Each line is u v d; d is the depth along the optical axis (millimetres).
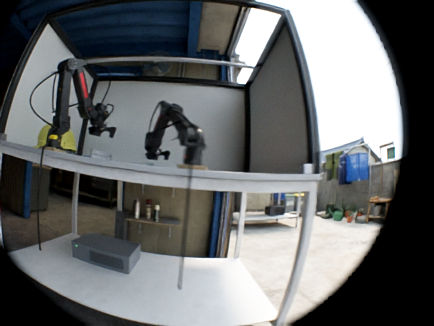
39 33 780
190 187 567
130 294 663
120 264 895
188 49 1942
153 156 1166
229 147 1552
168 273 980
